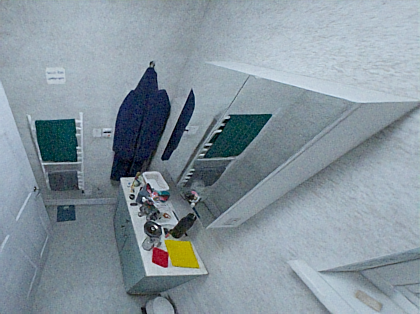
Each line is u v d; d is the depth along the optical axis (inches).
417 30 13.76
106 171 74.48
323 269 19.54
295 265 20.78
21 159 40.80
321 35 19.23
